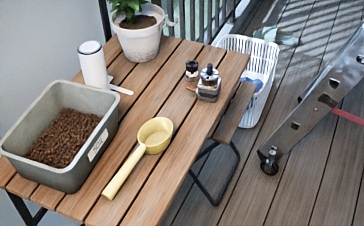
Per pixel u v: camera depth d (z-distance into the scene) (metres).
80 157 0.693
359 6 2.503
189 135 0.825
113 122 0.798
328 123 1.838
